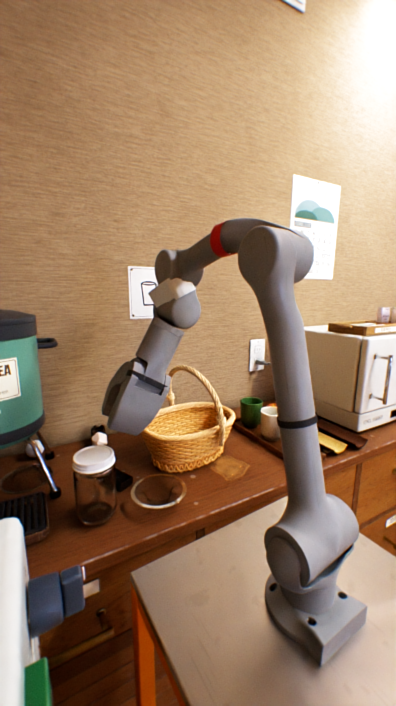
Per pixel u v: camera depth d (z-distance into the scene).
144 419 0.557
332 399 0.985
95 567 0.499
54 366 0.834
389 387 0.956
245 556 0.477
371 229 1.369
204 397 1.092
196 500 0.637
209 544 0.500
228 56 0.916
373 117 1.253
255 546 0.496
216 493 0.659
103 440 0.824
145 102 0.828
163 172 0.884
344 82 1.148
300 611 0.372
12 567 0.144
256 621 0.383
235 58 0.928
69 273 0.812
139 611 0.441
